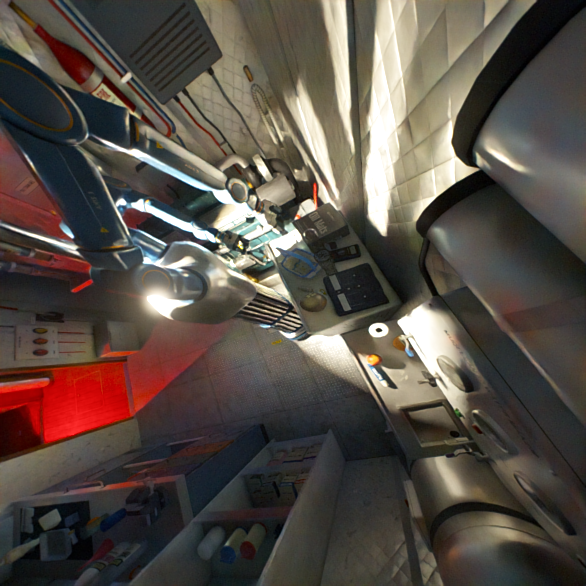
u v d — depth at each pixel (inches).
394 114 12.50
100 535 45.25
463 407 18.61
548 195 4.15
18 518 55.99
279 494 45.67
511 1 5.75
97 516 46.50
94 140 11.97
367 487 48.58
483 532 20.41
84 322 95.52
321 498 41.96
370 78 12.73
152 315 103.07
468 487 26.21
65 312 91.18
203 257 25.60
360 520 40.08
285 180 43.39
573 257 5.90
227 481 50.27
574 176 3.66
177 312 25.65
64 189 11.46
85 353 89.92
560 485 9.51
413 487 33.26
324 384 68.58
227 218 48.80
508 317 7.19
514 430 10.94
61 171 11.02
